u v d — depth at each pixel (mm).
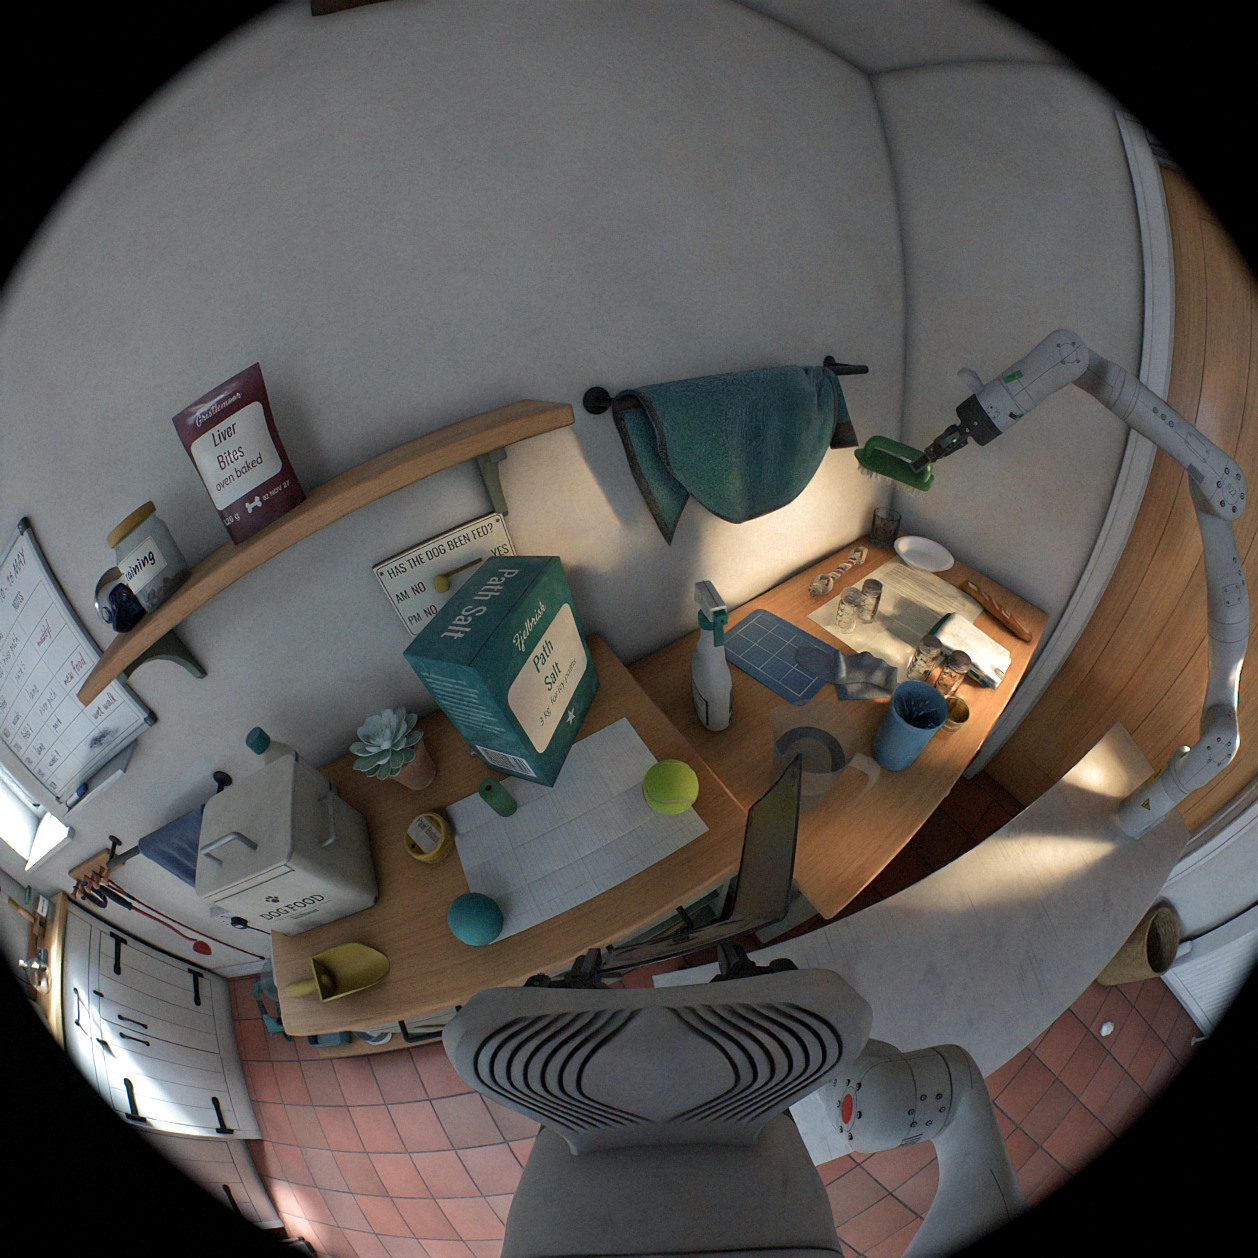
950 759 516
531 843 443
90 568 196
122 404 157
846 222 486
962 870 420
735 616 886
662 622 817
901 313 686
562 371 471
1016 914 320
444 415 429
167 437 227
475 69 135
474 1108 508
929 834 999
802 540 918
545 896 387
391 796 512
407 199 243
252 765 486
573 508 592
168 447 233
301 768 382
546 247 360
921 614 781
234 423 232
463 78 141
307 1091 378
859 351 692
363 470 342
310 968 285
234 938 612
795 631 814
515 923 362
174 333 168
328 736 554
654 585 754
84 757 221
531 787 506
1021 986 225
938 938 355
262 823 297
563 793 494
